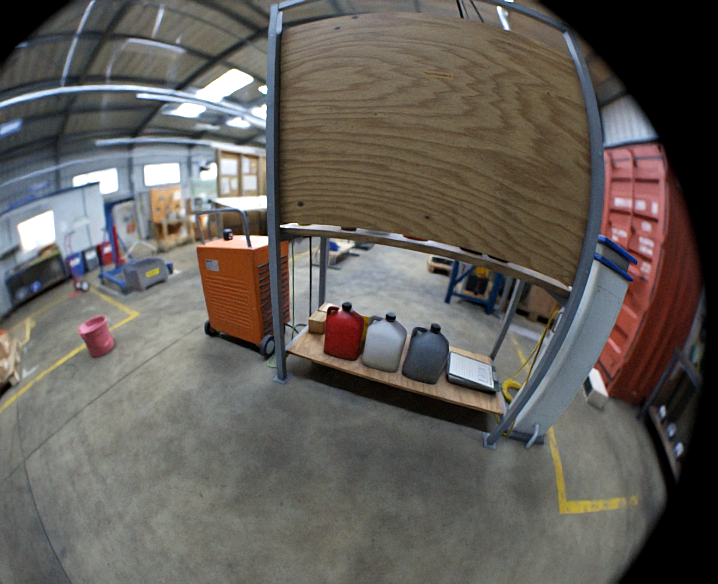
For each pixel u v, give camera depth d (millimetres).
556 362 633
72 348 1520
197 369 1409
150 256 4802
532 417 767
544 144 287
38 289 2991
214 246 1286
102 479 664
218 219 3536
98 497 580
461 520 580
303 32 390
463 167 502
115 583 280
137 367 1385
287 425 1076
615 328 818
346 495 765
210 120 7259
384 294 2487
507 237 531
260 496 759
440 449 901
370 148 613
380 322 1045
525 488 588
